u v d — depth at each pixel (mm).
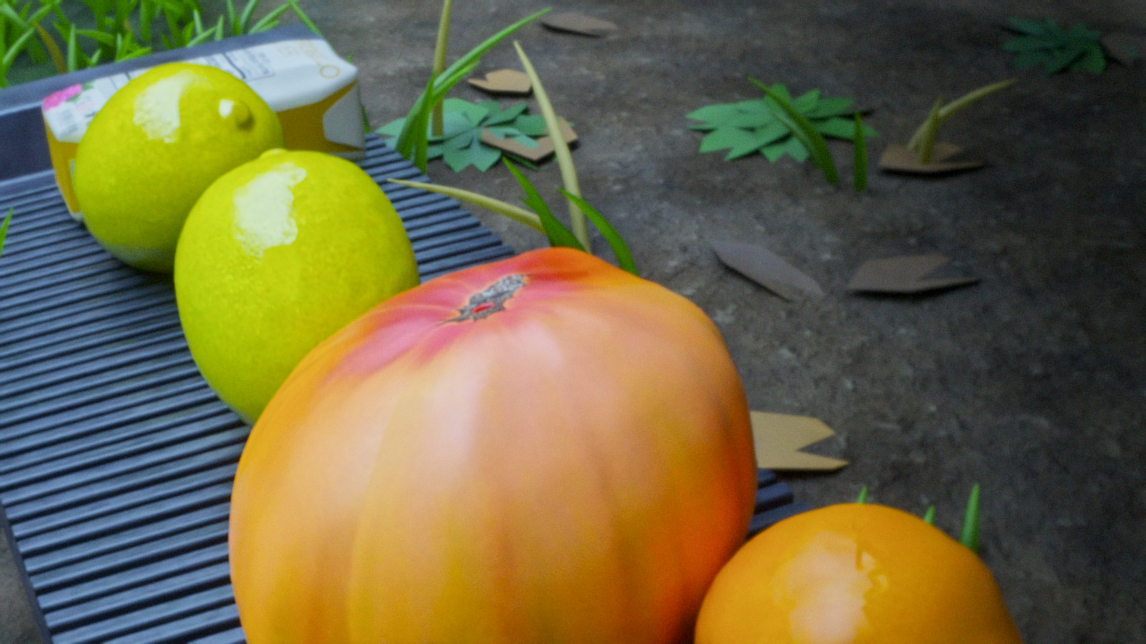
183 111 462
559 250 319
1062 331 469
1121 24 700
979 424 431
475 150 624
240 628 355
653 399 272
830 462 422
